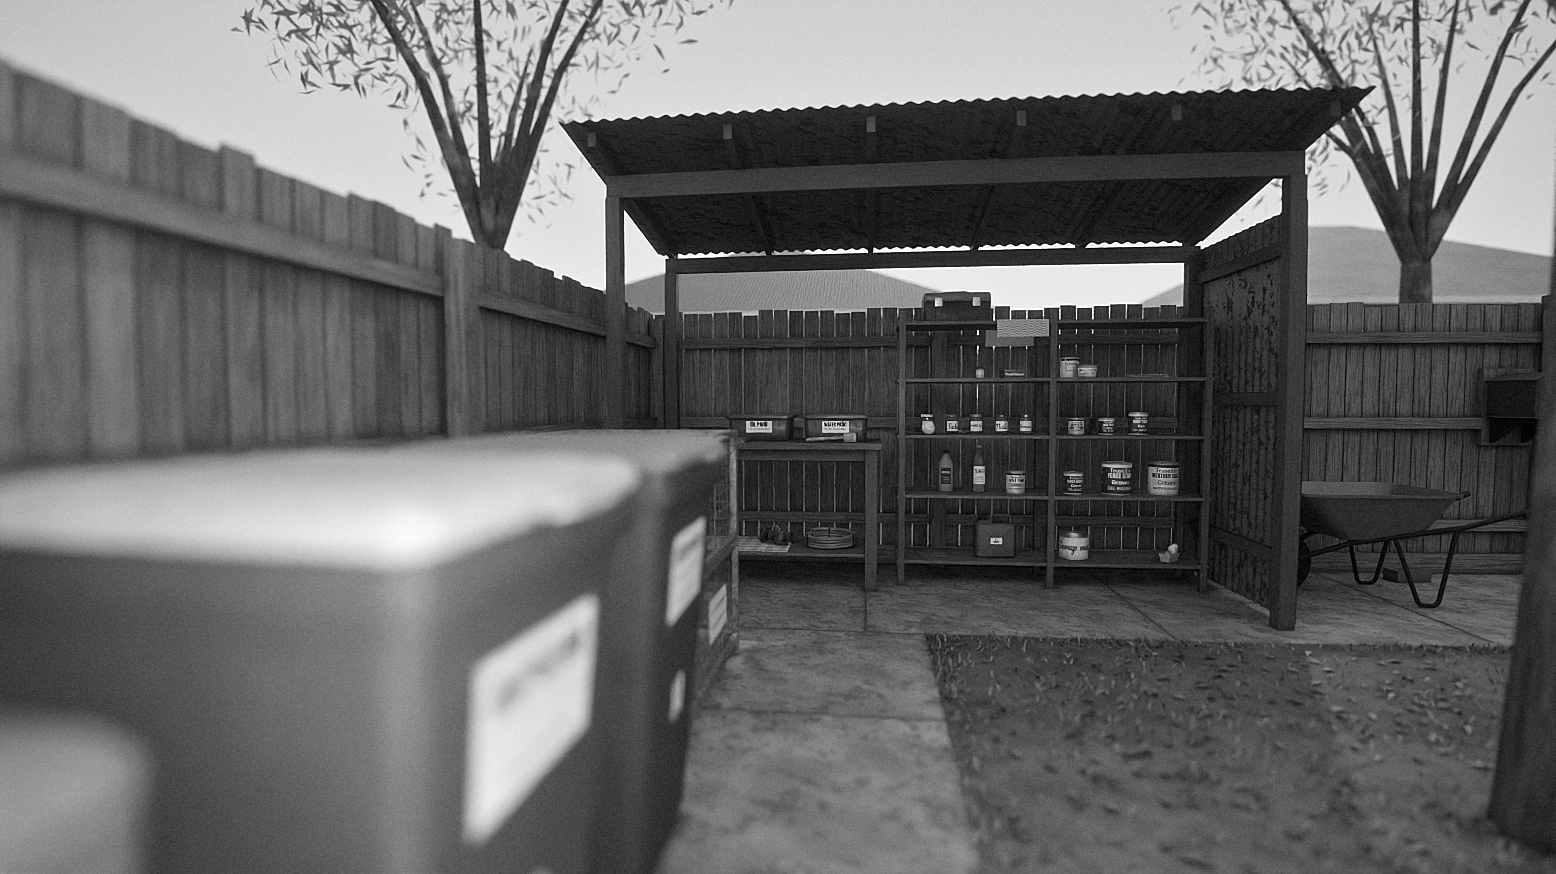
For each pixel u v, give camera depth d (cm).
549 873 98.3
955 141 346.3
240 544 63.2
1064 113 319.0
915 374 480.0
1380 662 289.6
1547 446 168.1
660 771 158.1
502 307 283.8
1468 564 438.4
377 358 217.4
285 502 65.6
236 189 166.0
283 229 180.4
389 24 670.3
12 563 68.3
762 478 497.0
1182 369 433.3
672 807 175.2
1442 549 442.2
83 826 41.9
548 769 95.2
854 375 485.3
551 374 339.2
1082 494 420.8
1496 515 436.9
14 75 119.8
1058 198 403.0
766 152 359.8
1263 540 364.7
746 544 444.3
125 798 44.6
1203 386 403.4
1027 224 435.1
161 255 147.6
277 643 65.7
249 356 170.6
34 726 46.6
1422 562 442.0
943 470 435.7
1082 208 413.5
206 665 67.3
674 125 337.0
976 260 452.7
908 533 486.0
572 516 91.7
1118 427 460.4
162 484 73.3
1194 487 440.5
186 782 69.4
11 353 119.8
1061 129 331.5
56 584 67.5
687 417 496.9
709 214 432.9
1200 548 406.0
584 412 379.2
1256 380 373.5
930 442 472.4
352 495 67.4
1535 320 428.4
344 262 196.3
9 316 119.4
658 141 351.6
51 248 126.0
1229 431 403.7
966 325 422.4
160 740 69.3
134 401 142.3
